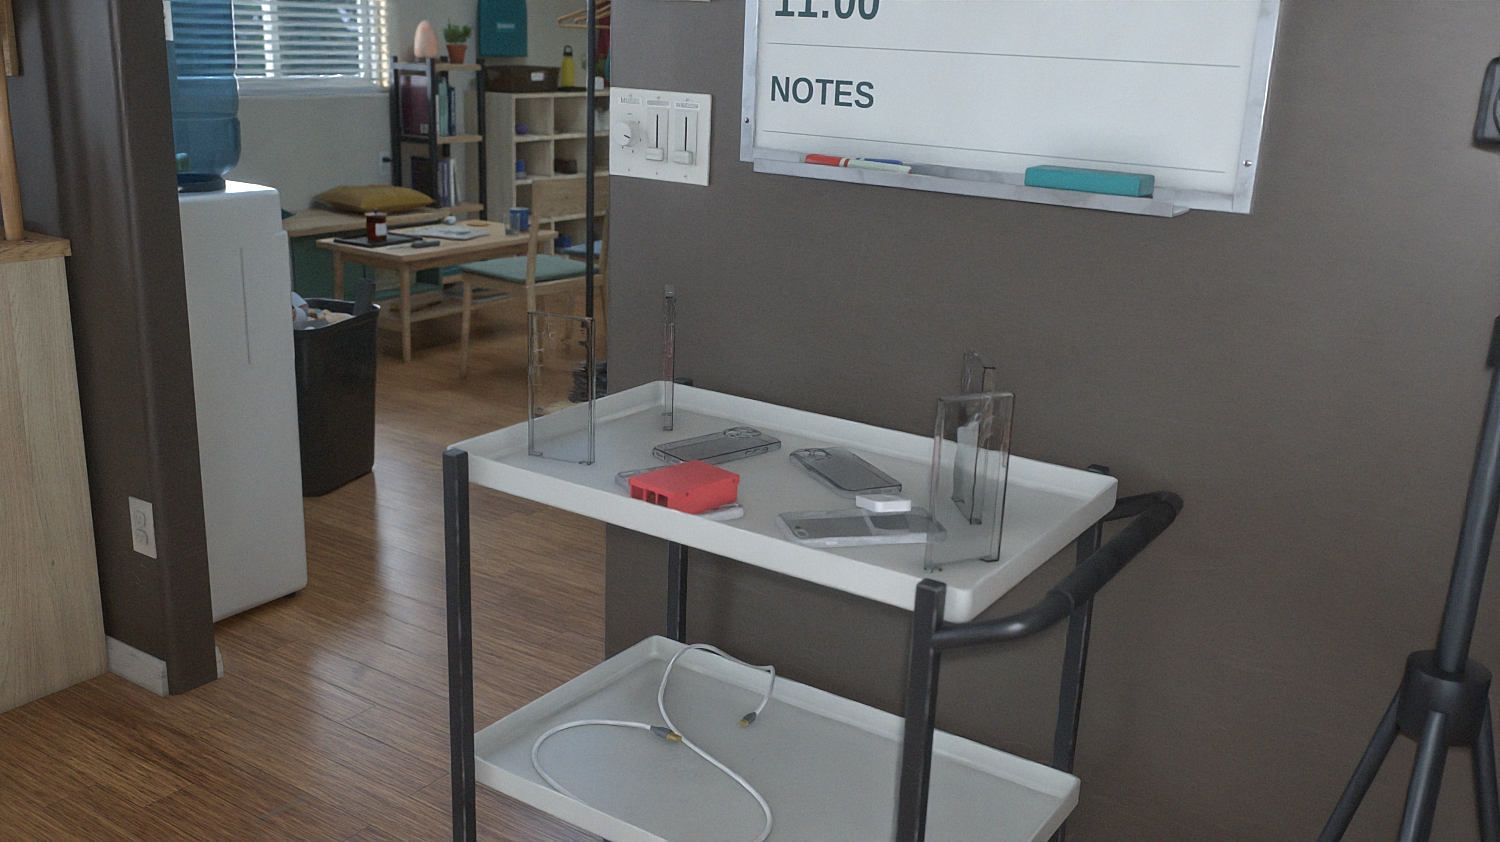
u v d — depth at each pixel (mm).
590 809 1468
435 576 3360
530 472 1406
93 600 2755
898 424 1658
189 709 2681
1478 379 1294
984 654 1662
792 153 1641
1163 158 1403
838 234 1646
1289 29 1318
